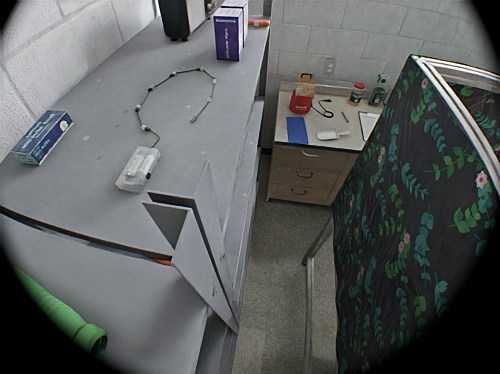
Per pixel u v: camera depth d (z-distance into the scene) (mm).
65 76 528
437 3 1252
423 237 430
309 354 1176
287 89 1866
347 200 939
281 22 1542
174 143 401
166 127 430
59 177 347
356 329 630
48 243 272
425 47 1468
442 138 416
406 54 1533
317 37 1571
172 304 233
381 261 582
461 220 335
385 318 499
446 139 405
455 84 605
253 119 1025
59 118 401
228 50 592
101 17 615
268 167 2407
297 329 1434
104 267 257
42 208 307
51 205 312
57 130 398
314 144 1464
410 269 451
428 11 1304
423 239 428
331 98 1813
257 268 1727
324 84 1823
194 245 158
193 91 512
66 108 474
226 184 342
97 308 225
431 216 422
